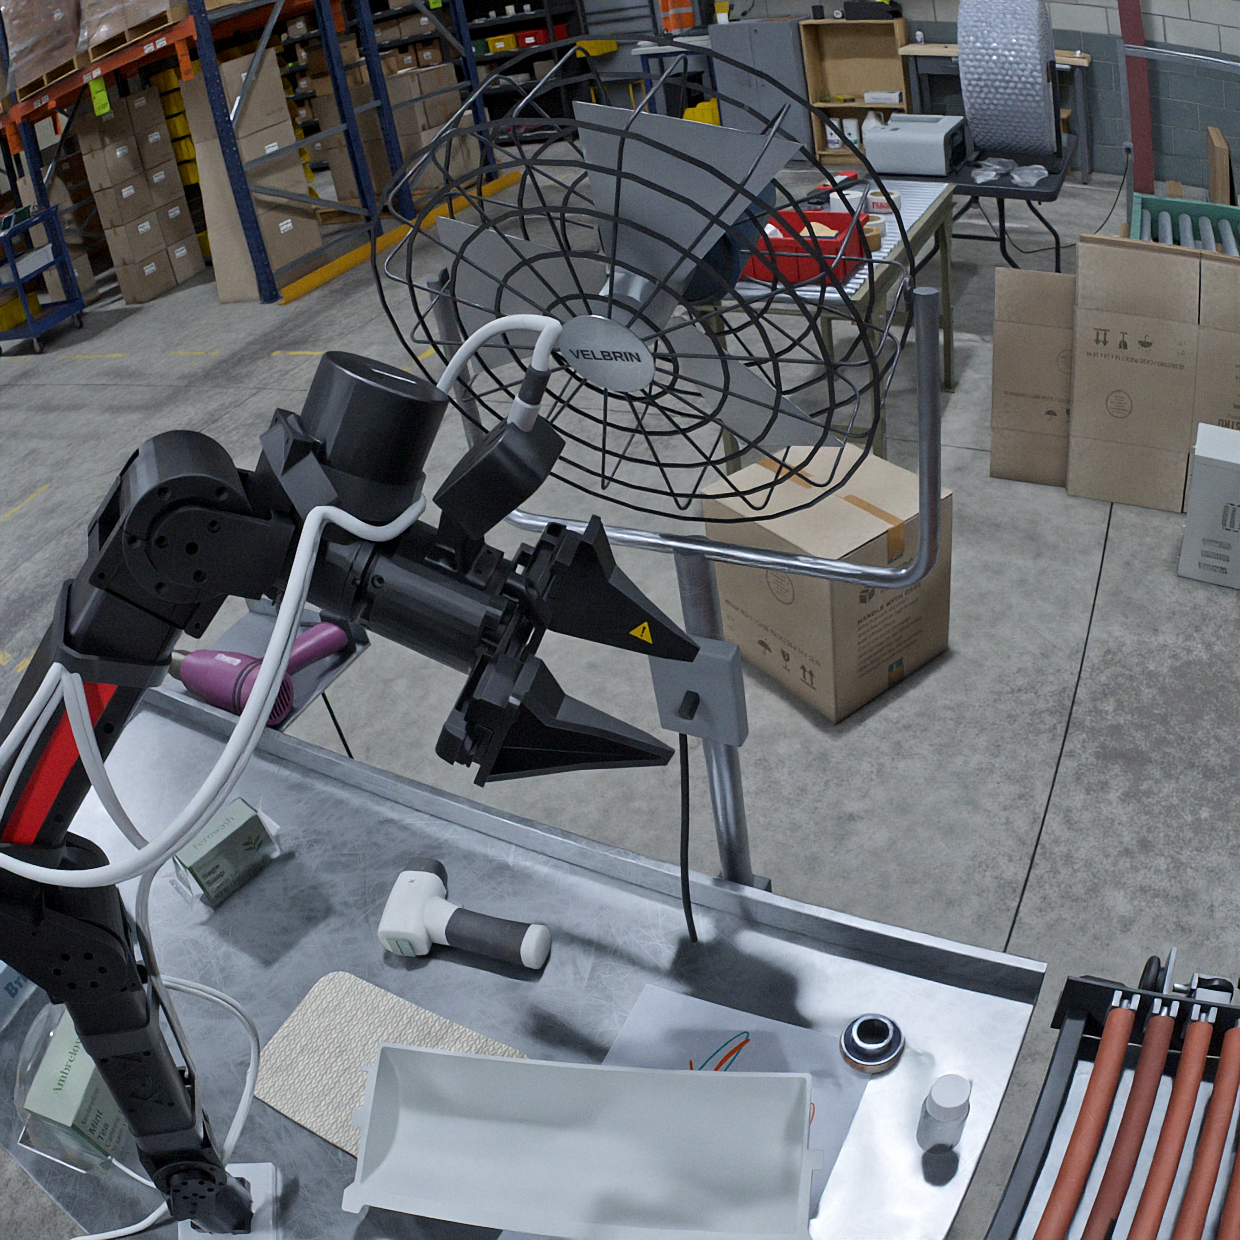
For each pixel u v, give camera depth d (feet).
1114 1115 2.258
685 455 10.649
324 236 23.303
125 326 20.498
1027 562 8.194
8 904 1.398
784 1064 2.428
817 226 7.998
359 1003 2.766
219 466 1.359
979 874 5.761
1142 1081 2.065
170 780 3.733
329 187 29.804
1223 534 7.206
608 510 9.968
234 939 3.034
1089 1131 1.995
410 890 2.950
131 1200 2.207
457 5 21.585
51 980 1.468
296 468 1.373
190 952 3.002
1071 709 6.745
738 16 20.729
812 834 6.279
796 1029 2.510
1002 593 7.917
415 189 23.853
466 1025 2.680
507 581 1.486
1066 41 17.408
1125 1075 2.353
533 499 10.397
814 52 20.110
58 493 13.148
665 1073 2.207
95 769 1.345
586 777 7.034
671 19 25.631
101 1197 2.206
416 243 20.607
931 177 10.933
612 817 6.687
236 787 3.648
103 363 18.346
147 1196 2.224
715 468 2.043
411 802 3.411
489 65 28.285
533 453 1.333
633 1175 2.211
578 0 28.710
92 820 3.593
